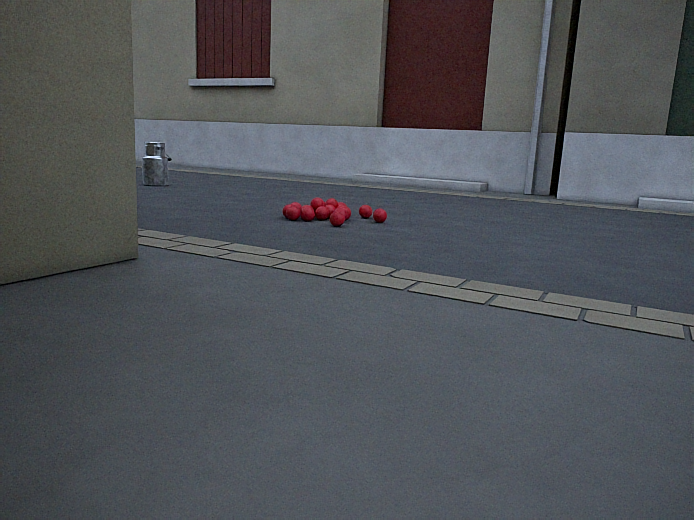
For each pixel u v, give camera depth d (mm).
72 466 591
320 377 844
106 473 582
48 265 1336
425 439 680
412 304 1256
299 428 691
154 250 1700
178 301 1193
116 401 738
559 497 578
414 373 875
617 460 654
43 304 1128
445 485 589
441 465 626
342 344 986
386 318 1145
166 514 523
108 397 748
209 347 942
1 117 1193
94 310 1106
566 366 934
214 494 556
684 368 951
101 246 1462
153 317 1081
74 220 1381
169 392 771
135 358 881
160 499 544
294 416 721
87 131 1380
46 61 1264
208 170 5772
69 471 582
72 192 1366
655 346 1055
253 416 716
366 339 1017
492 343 1028
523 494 580
